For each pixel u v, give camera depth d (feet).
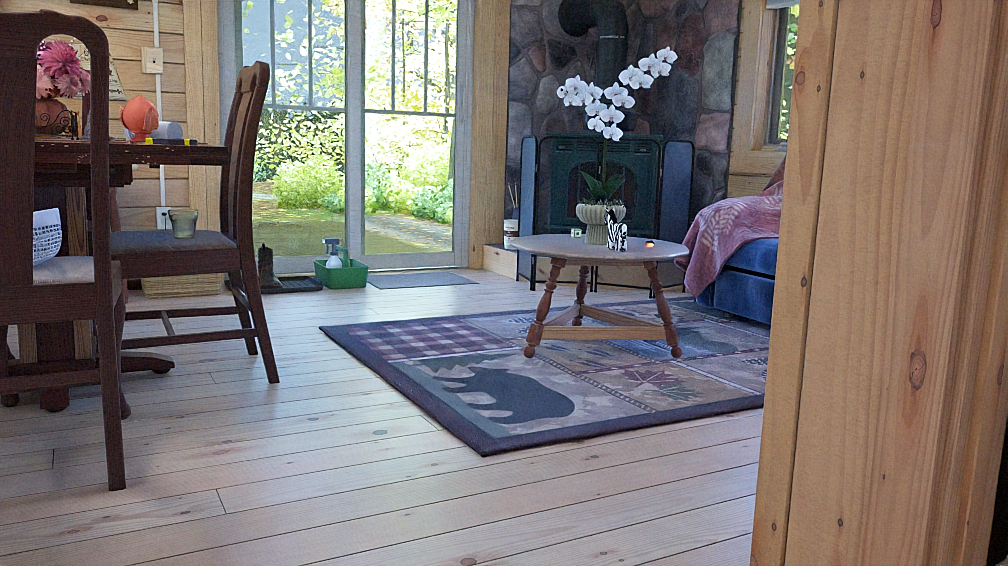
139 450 6.467
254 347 9.415
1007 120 2.785
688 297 13.868
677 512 5.655
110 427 5.717
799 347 3.579
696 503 5.810
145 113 7.288
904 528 3.101
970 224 2.845
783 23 14.419
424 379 8.548
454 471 6.253
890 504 3.150
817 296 3.478
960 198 2.838
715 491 6.026
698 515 5.618
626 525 5.435
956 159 2.844
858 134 3.255
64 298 5.644
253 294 8.123
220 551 4.926
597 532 5.322
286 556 4.891
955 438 2.959
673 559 5.000
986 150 2.803
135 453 6.403
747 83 14.734
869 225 3.232
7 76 5.147
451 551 5.013
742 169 14.954
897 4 3.073
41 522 5.222
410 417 7.448
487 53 15.891
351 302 12.710
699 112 15.892
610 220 9.490
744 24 14.725
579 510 5.638
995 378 2.949
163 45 13.124
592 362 9.442
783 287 3.643
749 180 14.896
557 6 16.415
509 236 15.814
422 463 6.382
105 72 5.358
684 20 16.046
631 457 6.643
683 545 5.182
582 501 5.786
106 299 5.701
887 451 3.150
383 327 10.901
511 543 5.138
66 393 7.339
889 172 3.140
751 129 14.731
